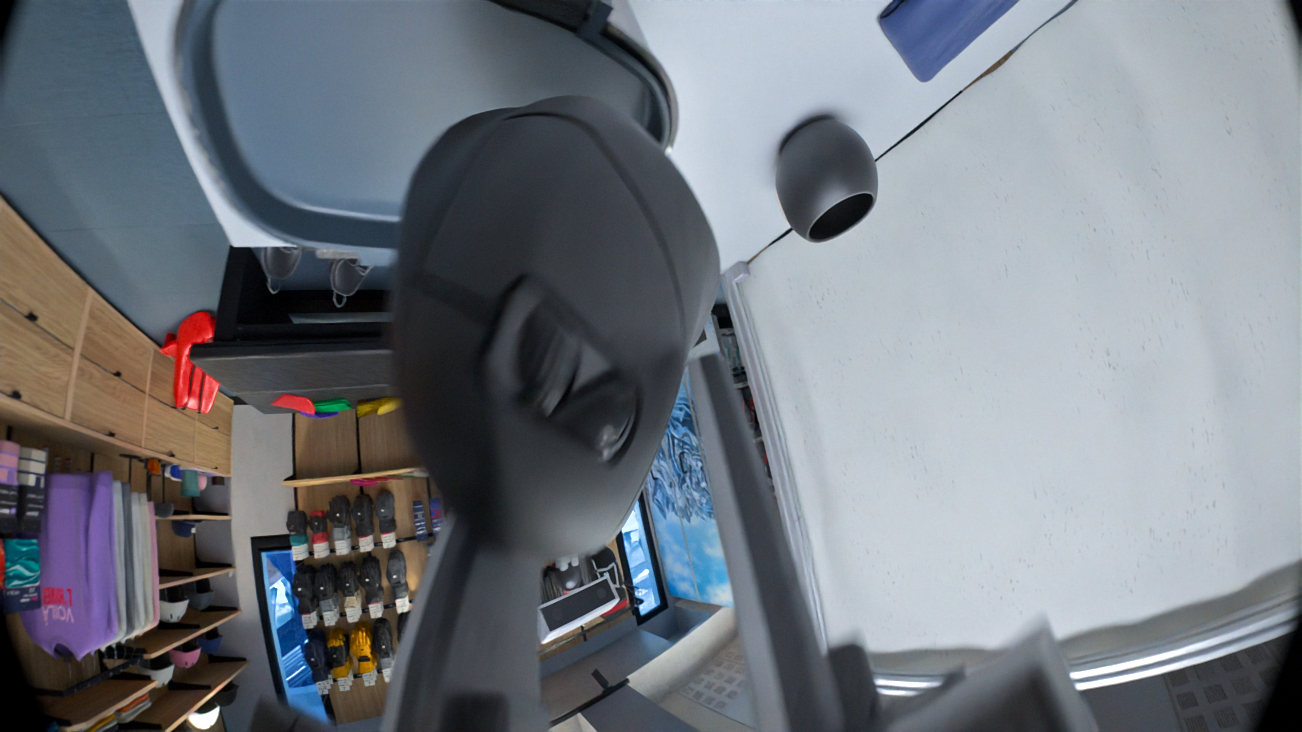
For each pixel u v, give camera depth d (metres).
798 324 0.610
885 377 0.485
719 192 0.460
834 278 0.558
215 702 0.709
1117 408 0.196
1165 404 0.141
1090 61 0.185
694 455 3.280
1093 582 0.191
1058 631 0.214
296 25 0.051
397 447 2.535
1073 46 0.199
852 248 0.523
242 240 0.219
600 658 2.786
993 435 0.337
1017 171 0.299
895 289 0.464
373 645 1.706
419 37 0.074
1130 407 0.182
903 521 0.446
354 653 1.593
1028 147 0.283
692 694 2.442
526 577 0.062
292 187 0.089
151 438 0.712
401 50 0.075
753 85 0.309
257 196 0.077
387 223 0.127
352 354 1.047
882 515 0.474
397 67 0.078
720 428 0.055
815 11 0.241
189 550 1.042
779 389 0.653
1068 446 0.251
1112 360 0.205
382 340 1.137
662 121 0.118
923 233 0.421
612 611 2.757
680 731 1.633
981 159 0.340
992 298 0.345
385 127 0.093
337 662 1.467
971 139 0.348
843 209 0.425
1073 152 0.233
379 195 0.115
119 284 0.478
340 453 2.199
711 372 0.067
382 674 1.774
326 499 2.006
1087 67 0.190
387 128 0.093
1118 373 0.198
